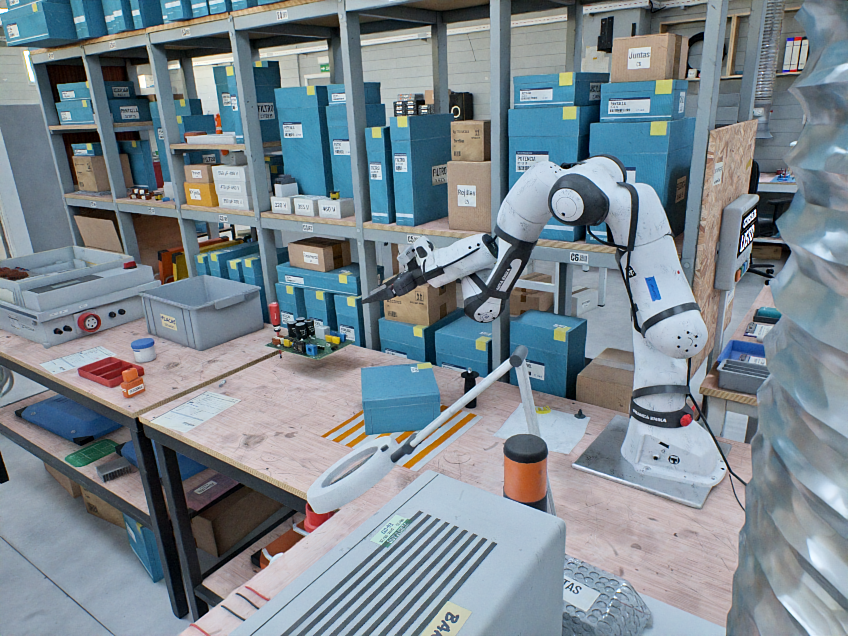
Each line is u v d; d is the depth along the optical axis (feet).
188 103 8.965
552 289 13.712
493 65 5.198
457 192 5.878
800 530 0.543
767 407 0.636
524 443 2.272
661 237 3.937
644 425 4.416
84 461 7.680
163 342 7.505
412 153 6.045
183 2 7.074
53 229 24.329
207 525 7.515
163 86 8.086
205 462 5.213
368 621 1.308
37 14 8.287
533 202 4.275
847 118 0.460
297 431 5.283
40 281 7.709
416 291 6.608
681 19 20.598
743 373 4.925
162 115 8.166
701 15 20.225
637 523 3.956
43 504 8.864
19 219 23.143
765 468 0.629
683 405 4.376
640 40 4.649
